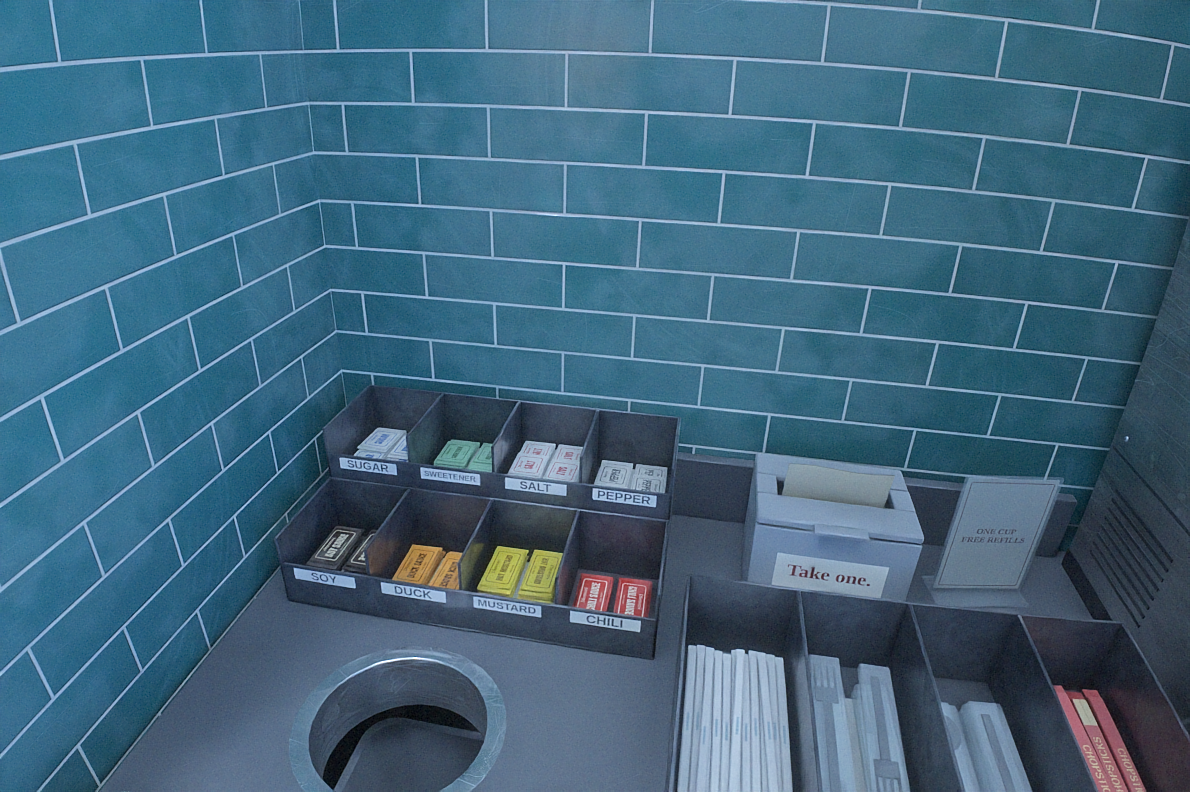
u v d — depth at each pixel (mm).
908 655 723
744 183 865
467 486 922
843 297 905
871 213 854
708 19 792
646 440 1001
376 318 1037
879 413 965
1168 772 589
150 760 659
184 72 679
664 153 866
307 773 660
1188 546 703
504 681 778
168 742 680
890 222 854
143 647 706
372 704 810
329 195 966
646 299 952
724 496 1039
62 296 571
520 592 845
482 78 864
